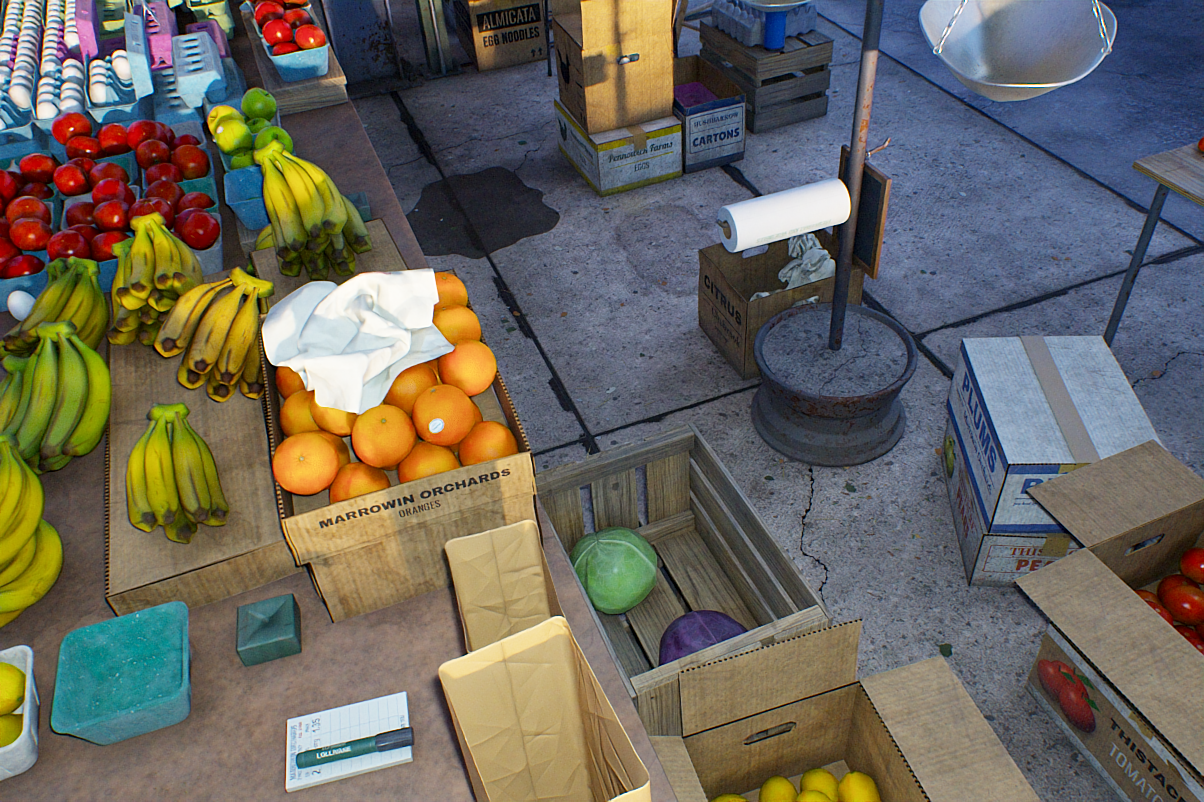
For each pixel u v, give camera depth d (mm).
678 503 1890
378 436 1150
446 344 1271
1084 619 1559
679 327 2916
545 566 984
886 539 2258
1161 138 3570
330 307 1261
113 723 1113
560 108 3653
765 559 1610
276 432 1253
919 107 3893
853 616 2105
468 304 1409
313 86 2383
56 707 1111
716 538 1817
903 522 2293
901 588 2152
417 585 1273
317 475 1137
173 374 1570
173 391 1537
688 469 1840
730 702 1374
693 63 3814
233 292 1479
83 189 2034
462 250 3316
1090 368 2098
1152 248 3059
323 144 2314
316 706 1174
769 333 2516
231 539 1294
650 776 1080
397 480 1255
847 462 2429
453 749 1120
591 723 875
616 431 2591
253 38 2623
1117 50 4155
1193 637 1695
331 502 1174
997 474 1971
